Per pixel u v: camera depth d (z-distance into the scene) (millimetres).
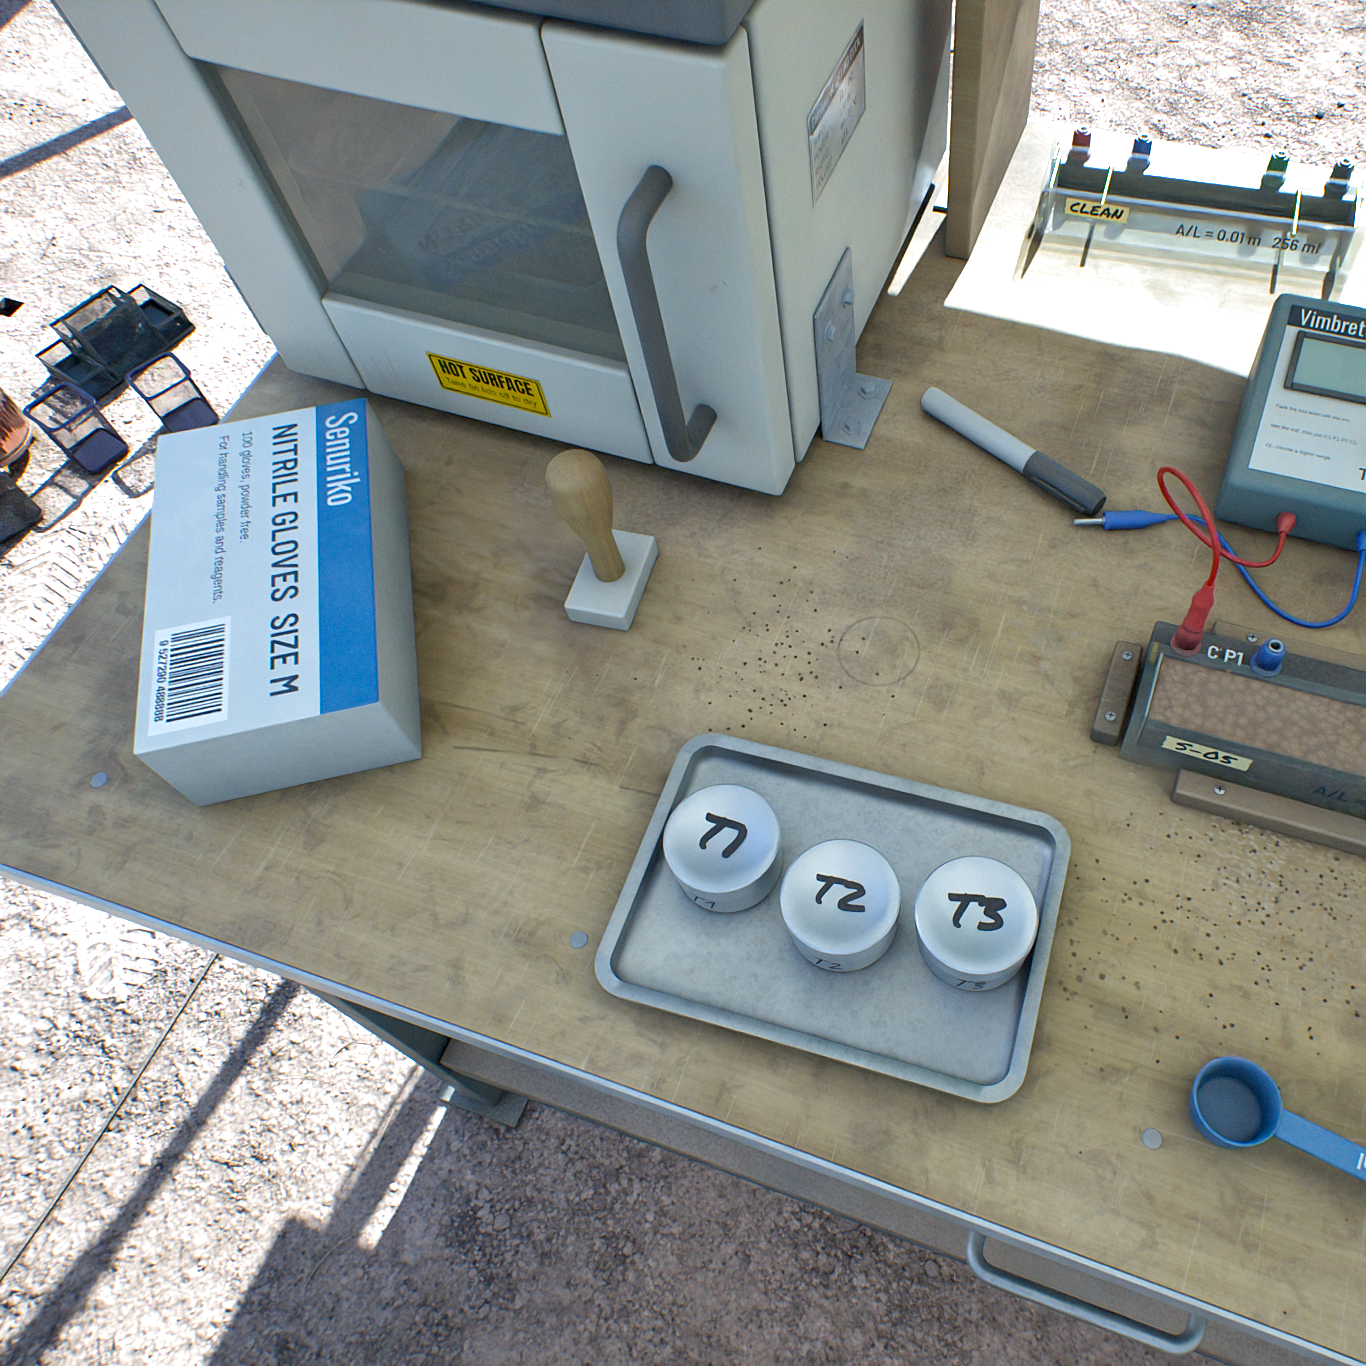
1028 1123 539
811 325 667
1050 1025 561
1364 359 675
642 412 684
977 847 605
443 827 626
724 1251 1254
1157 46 2266
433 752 649
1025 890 555
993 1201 524
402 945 594
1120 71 2233
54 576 1741
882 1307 1221
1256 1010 561
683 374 642
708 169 523
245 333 1979
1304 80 2195
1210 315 789
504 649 681
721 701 657
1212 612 673
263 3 532
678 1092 553
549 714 658
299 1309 1245
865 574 697
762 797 585
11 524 1790
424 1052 1126
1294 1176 524
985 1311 1216
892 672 662
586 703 660
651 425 690
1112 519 697
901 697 654
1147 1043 555
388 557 668
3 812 642
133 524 1783
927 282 817
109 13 572
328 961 592
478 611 695
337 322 711
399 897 607
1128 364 771
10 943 1461
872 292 771
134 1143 1336
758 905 595
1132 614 675
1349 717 594
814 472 738
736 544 712
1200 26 2291
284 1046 1382
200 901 611
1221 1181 524
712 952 584
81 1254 1283
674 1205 1278
